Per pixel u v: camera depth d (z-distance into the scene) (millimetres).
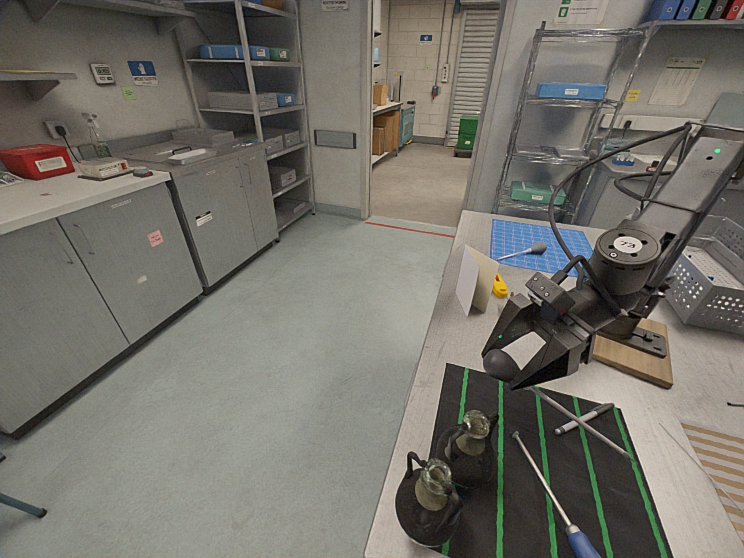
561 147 2506
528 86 2064
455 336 720
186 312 2164
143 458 1362
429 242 3117
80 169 1613
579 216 2433
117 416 1520
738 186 1830
